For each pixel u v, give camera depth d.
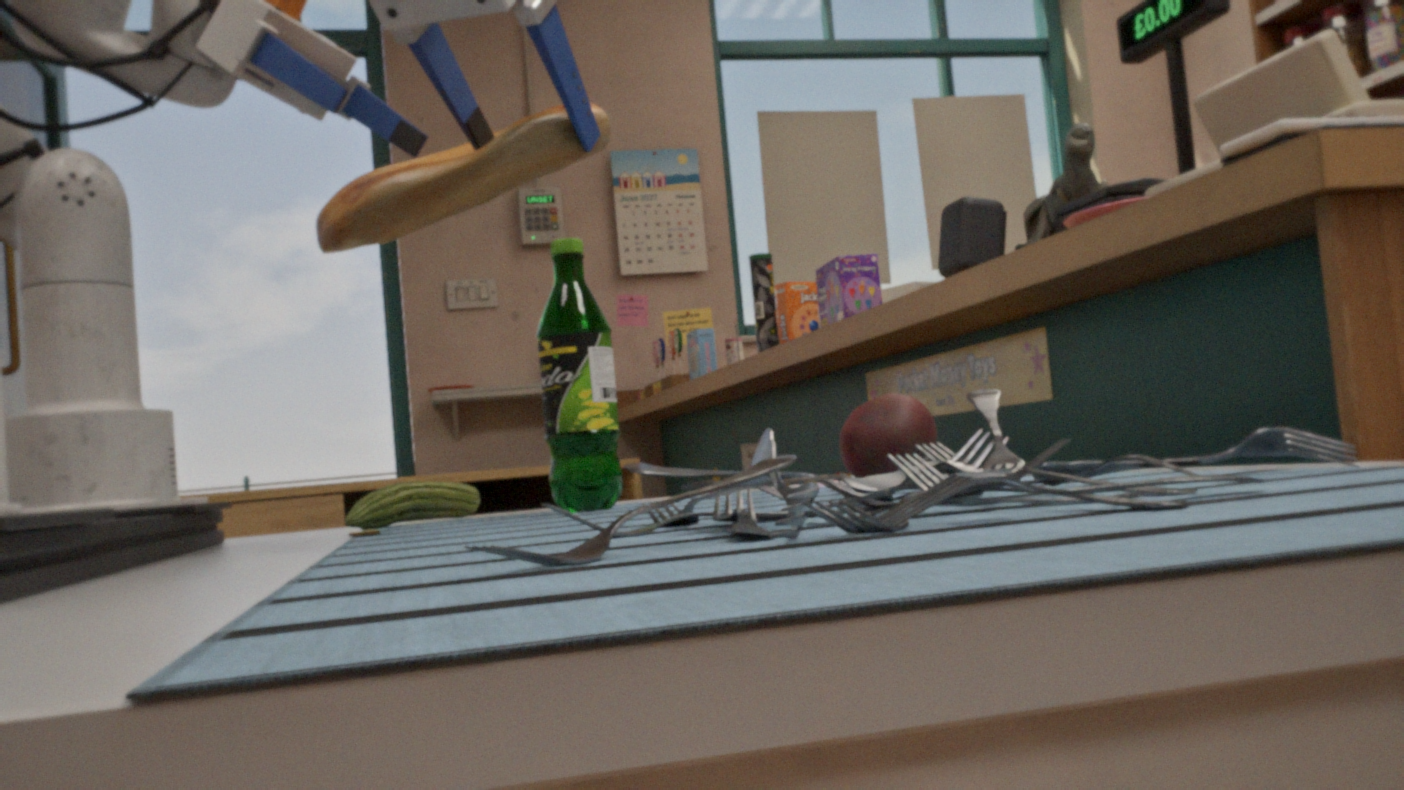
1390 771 0.287
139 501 0.928
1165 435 1.245
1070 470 0.698
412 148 0.958
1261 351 1.096
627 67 3.842
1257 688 0.281
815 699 0.248
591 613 0.279
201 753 0.222
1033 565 0.297
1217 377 1.158
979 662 0.256
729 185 4.030
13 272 2.679
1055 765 0.269
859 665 0.250
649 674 0.241
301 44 0.967
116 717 0.219
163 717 0.221
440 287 3.663
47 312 0.931
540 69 3.780
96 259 0.945
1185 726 0.277
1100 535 0.364
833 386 2.205
